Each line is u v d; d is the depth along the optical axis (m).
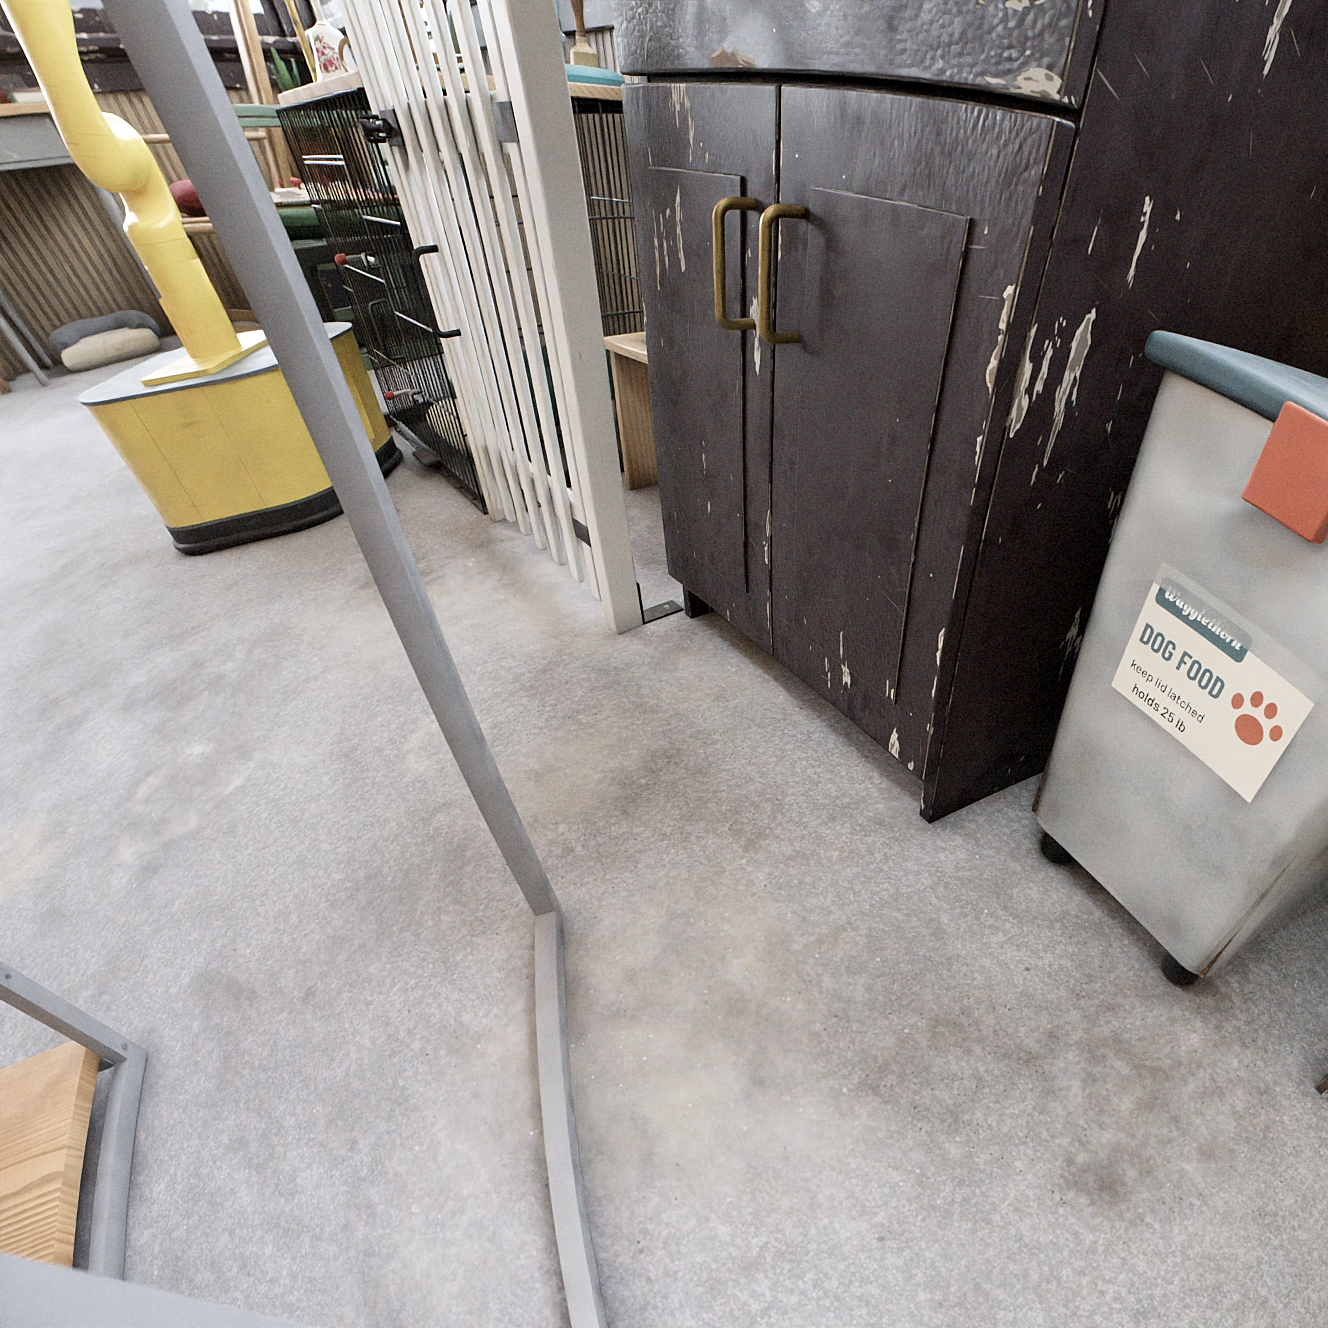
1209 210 0.239
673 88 0.205
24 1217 0.296
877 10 0.139
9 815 0.415
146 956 0.448
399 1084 0.509
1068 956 0.726
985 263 0.244
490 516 0.809
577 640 0.738
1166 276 0.278
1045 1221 0.623
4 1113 0.307
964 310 0.276
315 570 0.687
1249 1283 0.651
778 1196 0.573
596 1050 0.572
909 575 0.481
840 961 0.661
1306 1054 0.763
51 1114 0.327
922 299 0.279
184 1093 0.431
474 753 0.389
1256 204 0.243
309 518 0.704
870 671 0.599
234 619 0.614
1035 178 0.191
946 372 0.319
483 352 0.480
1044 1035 0.687
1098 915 0.756
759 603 0.640
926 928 0.697
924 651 0.539
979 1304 0.585
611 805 0.660
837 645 0.603
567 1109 0.527
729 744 0.725
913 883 0.712
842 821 0.720
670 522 0.634
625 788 0.671
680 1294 0.526
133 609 0.565
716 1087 0.589
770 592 0.616
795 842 0.696
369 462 0.190
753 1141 0.583
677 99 0.211
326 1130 0.475
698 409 0.462
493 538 0.793
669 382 0.452
